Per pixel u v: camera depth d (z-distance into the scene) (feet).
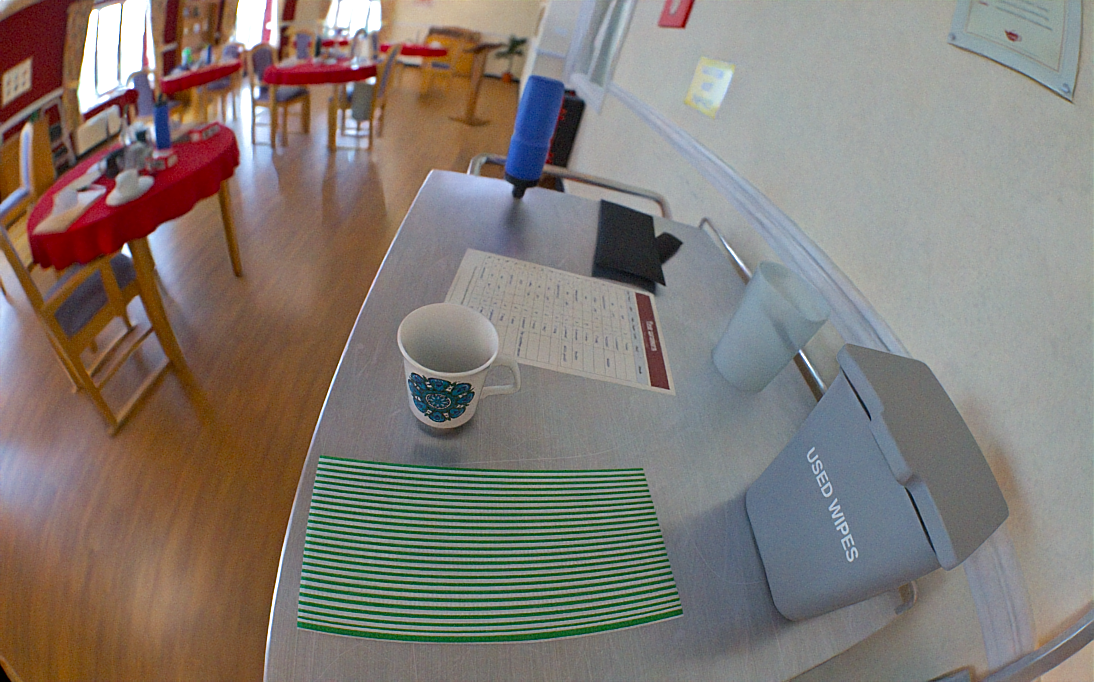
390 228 7.419
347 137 10.826
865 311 1.694
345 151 9.926
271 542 2.916
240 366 4.212
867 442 0.759
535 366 1.475
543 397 1.376
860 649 1.177
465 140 12.617
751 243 2.855
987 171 0.958
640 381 1.557
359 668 0.610
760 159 2.774
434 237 1.948
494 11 22.391
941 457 0.637
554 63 14.115
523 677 0.701
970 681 0.451
